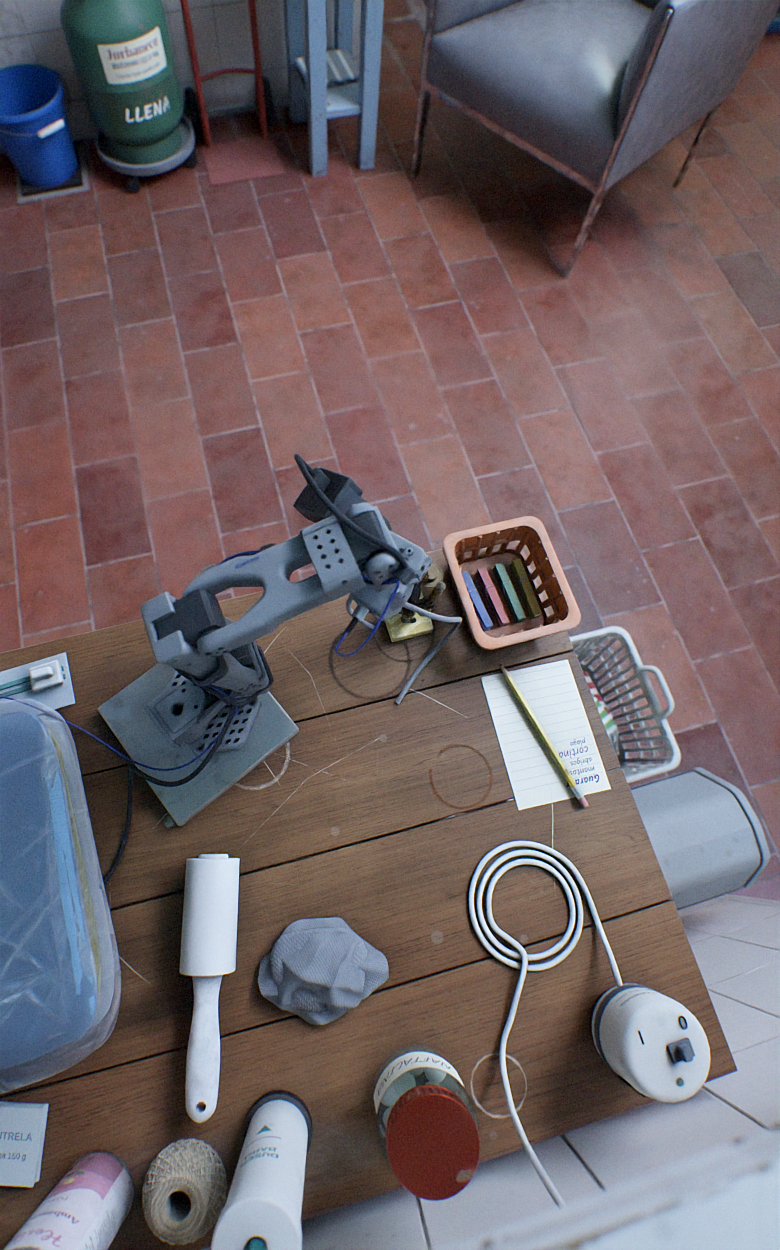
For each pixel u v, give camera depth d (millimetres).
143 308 1888
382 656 715
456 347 1843
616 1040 516
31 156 1935
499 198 2077
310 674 707
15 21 1817
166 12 1897
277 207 2050
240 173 2102
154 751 659
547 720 690
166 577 1573
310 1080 569
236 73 2105
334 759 674
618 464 1704
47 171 1996
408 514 1642
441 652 718
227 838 644
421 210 2053
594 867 637
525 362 1826
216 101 2171
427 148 2166
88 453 1702
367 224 2025
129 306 1891
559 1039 582
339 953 579
